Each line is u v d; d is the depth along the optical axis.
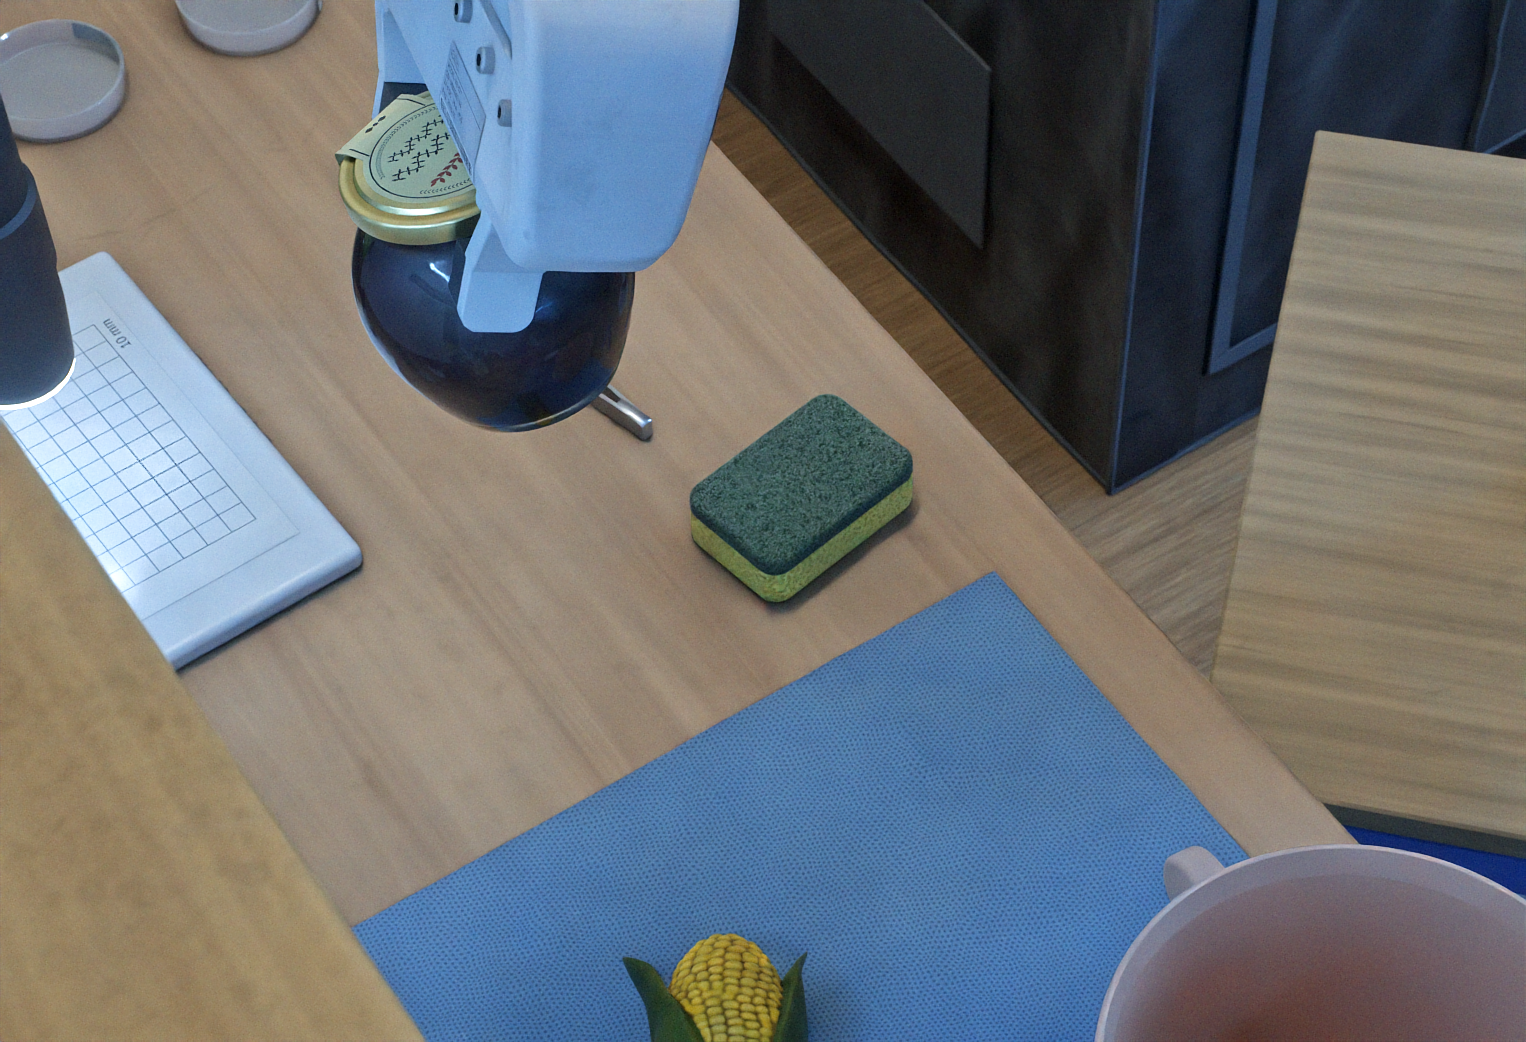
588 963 1.101
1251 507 1.424
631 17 0.692
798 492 1.193
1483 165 1.545
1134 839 1.127
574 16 0.687
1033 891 1.114
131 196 1.325
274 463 1.223
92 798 0.407
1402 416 1.453
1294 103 2.168
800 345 1.270
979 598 1.192
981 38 2.240
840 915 1.111
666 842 1.131
